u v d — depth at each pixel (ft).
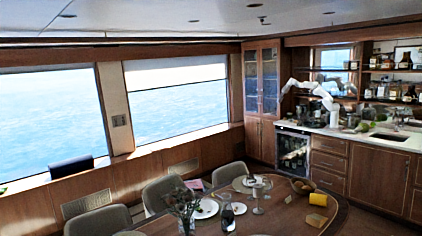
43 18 4.008
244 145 15.355
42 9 3.391
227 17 5.149
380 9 5.468
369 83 10.274
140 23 5.185
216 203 6.690
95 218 6.440
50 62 8.912
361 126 9.722
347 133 9.999
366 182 9.534
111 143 10.999
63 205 9.516
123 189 10.920
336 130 10.423
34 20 4.126
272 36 8.827
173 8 3.887
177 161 12.459
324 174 10.837
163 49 11.508
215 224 5.971
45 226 9.253
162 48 11.470
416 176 8.247
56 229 9.500
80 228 6.265
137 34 7.212
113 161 10.659
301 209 6.313
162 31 6.875
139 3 3.407
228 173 8.623
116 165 10.563
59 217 9.501
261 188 6.070
